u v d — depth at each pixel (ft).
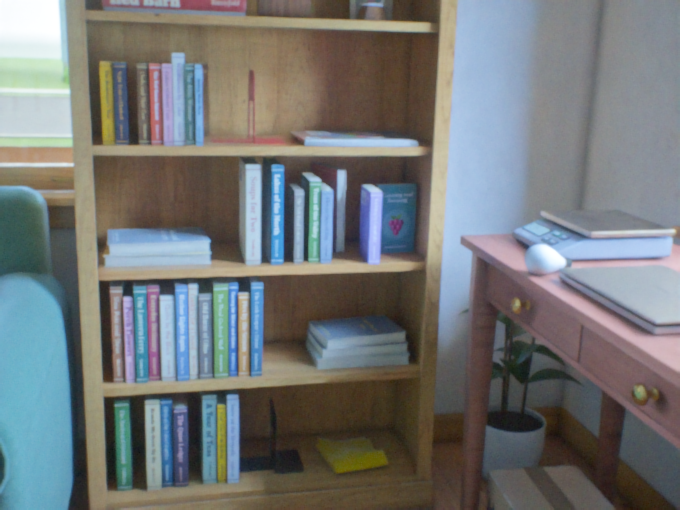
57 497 5.467
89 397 6.247
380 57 7.021
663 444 6.793
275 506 6.772
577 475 6.642
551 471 6.691
